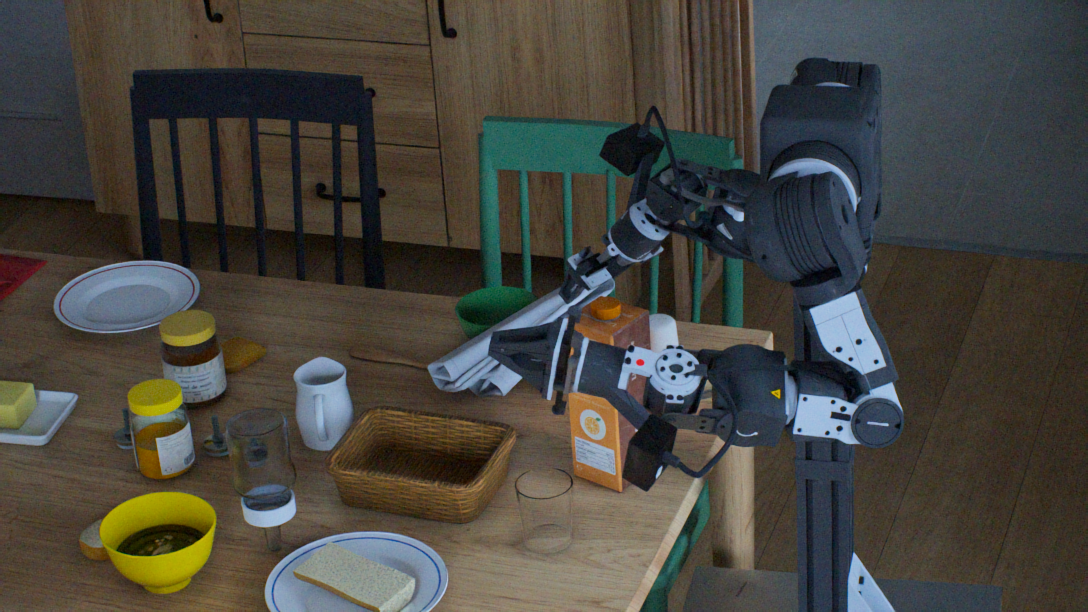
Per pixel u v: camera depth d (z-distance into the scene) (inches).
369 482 112.86
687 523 132.62
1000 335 184.10
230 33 187.77
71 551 112.82
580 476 115.62
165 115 150.55
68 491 117.43
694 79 180.58
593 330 111.02
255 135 149.99
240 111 149.77
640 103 181.17
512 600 107.33
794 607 124.02
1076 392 176.13
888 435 101.92
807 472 111.79
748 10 190.12
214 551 112.14
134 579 107.98
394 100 185.80
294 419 122.07
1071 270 192.32
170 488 117.13
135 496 116.68
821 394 101.32
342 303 132.43
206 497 116.23
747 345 102.77
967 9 240.86
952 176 208.35
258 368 126.80
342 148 189.37
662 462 100.33
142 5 189.19
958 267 193.97
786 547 161.54
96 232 209.58
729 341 126.10
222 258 153.08
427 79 183.99
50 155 213.37
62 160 213.25
